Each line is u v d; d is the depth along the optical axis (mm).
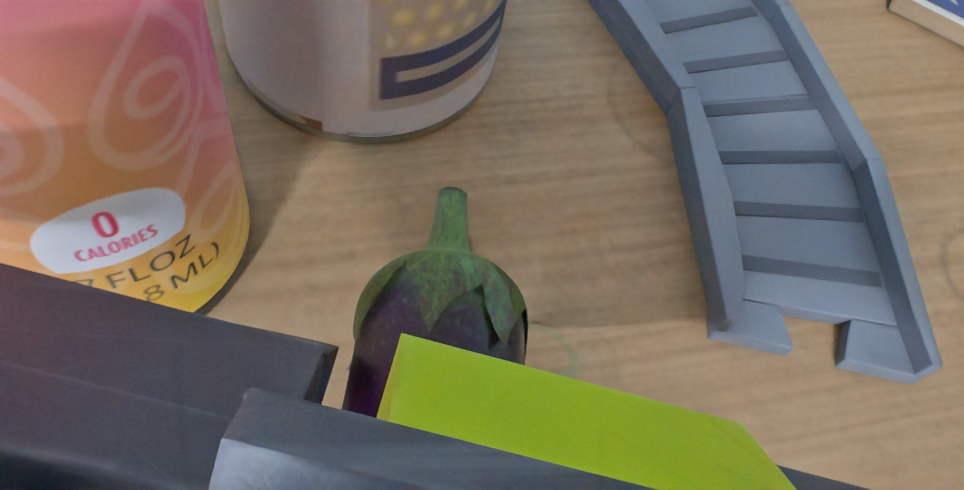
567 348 175
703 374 176
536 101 214
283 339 78
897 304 184
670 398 172
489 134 206
